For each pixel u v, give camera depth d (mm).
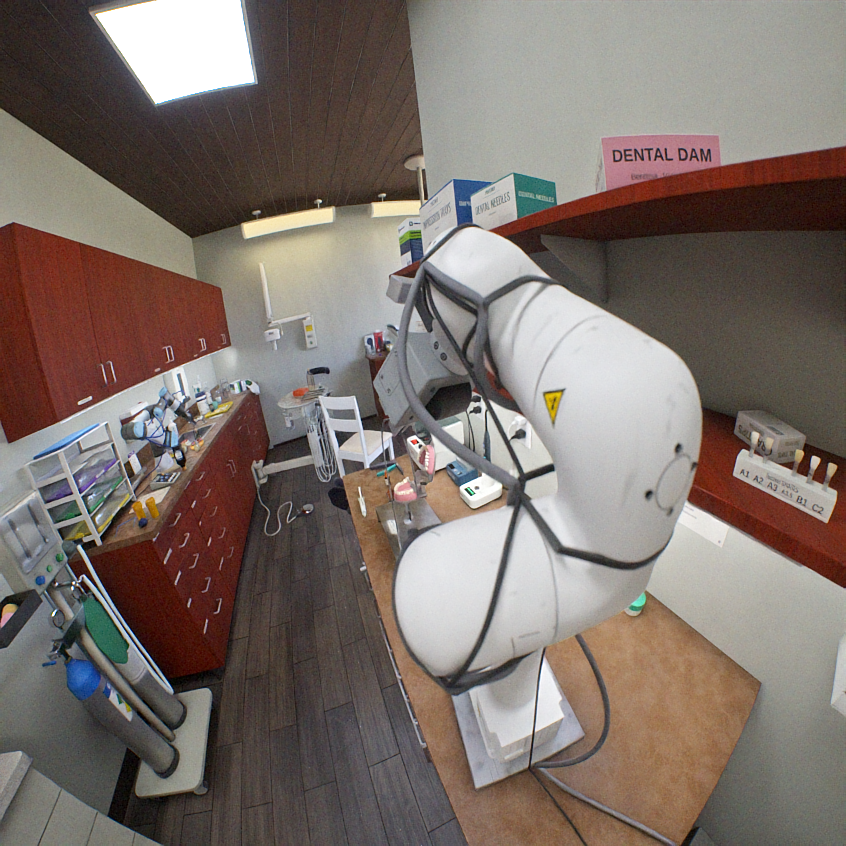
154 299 1552
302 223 3217
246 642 1421
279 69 1099
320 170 2492
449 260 202
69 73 477
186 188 1856
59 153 736
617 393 103
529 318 170
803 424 236
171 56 704
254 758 871
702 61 222
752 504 193
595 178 363
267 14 747
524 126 597
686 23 213
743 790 266
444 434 178
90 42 440
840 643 168
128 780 603
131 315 1256
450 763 352
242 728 982
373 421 4485
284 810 709
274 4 713
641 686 380
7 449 537
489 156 750
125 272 1188
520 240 496
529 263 192
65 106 577
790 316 233
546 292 177
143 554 911
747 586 325
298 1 739
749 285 280
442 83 836
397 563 174
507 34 521
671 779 239
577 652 479
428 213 779
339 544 2193
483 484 985
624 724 337
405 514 852
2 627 279
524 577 136
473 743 367
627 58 319
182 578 1084
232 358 3560
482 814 280
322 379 4176
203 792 685
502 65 579
